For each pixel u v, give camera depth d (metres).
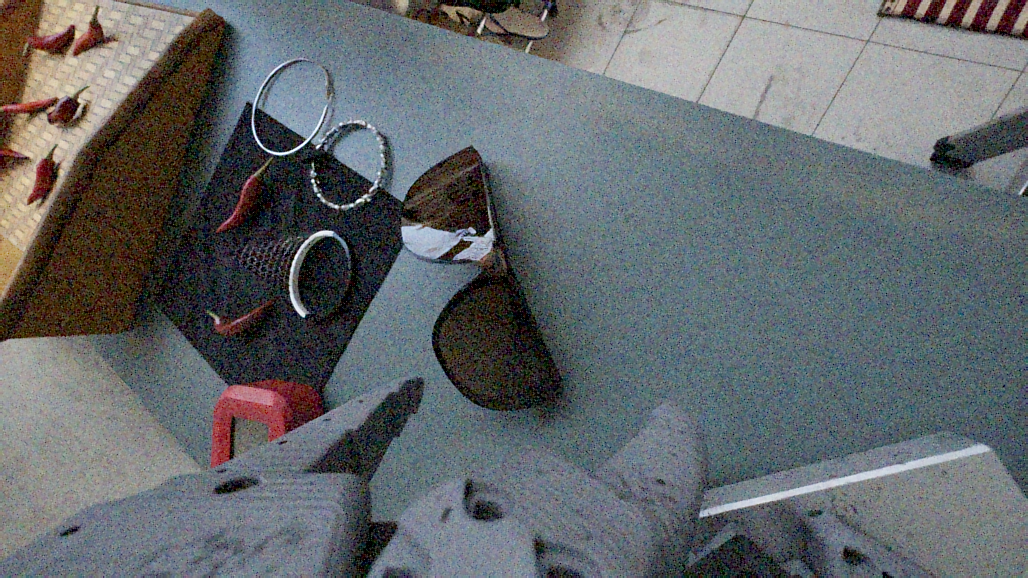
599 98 0.184
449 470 0.200
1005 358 0.129
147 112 0.266
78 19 0.360
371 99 0.234
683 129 0.170
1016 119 0.610
